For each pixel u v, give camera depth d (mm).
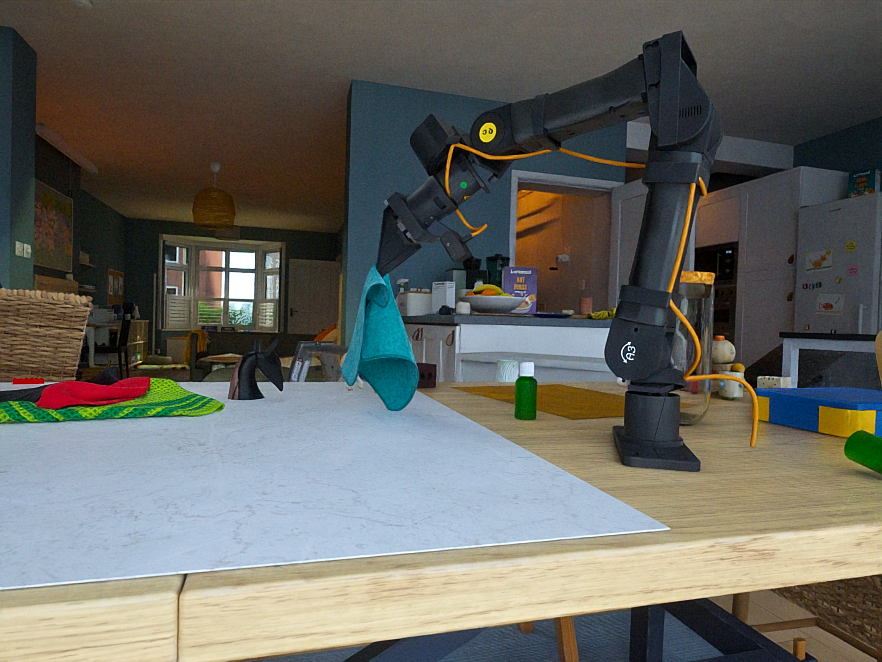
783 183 4511
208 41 3478
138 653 278
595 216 4884
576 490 475
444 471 523
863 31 3139
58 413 700
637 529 387
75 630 270
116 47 3592
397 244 832
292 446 607
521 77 3851
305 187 7262
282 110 4595
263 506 411
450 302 3380
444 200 787
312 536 357
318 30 3306
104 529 358
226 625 289
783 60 3501
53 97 4463
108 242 8952
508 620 334
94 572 299
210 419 751
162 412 751
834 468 588
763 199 4707
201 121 4912
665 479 525
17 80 3452
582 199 5106
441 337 2724
